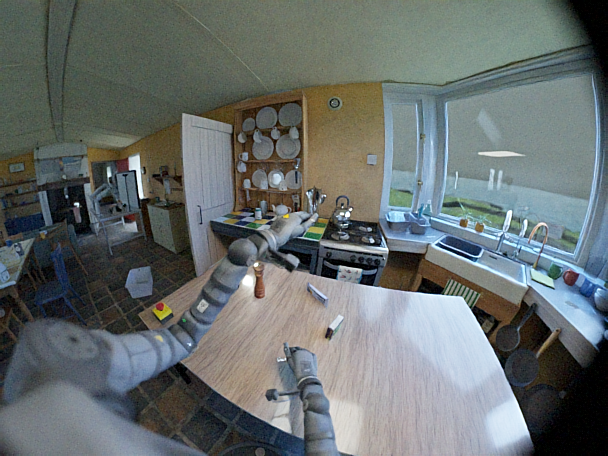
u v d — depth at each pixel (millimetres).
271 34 837
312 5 566
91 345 86
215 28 773
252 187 1981
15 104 589
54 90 851
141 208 3183
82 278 1629
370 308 632
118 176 3418
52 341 53
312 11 609
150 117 2208
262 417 259
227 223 1581
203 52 1006
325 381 353
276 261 1484
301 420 242
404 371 303
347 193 1538
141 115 2086
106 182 6102
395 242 1055
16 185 1735
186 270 2248
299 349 400
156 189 3325
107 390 50
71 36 448
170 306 683
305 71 1222
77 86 995
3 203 1392
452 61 554
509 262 430
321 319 623
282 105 1648
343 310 655
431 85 883
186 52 981
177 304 703
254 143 1886
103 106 1568
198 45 921
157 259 2471
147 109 1919
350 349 454
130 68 1023
